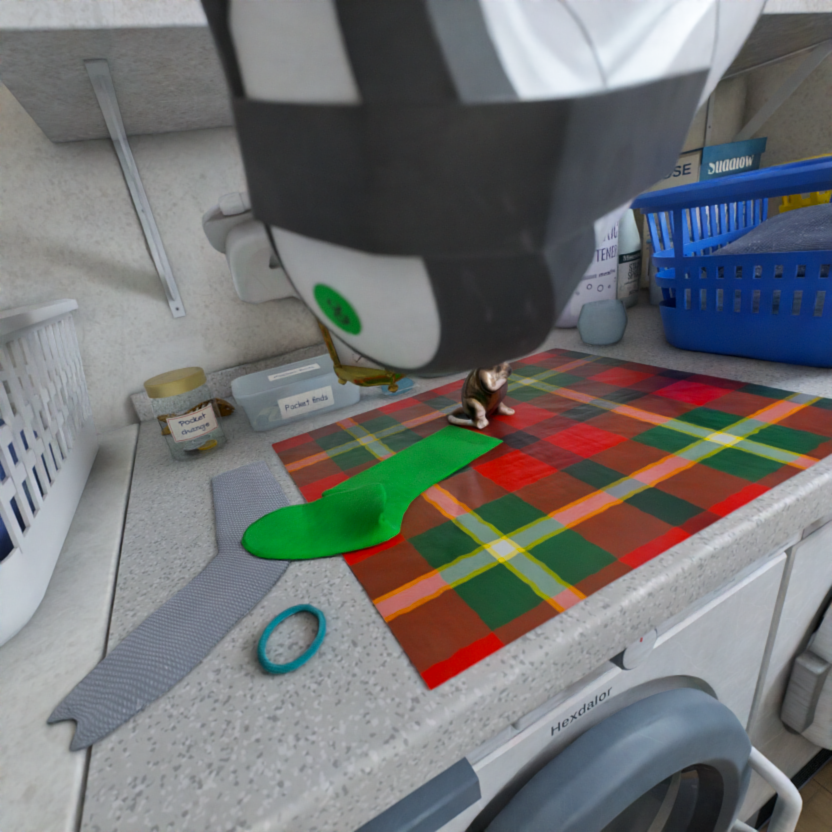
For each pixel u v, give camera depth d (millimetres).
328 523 346
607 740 375
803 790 838
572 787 353
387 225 89
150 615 292
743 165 816
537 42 83
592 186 94
